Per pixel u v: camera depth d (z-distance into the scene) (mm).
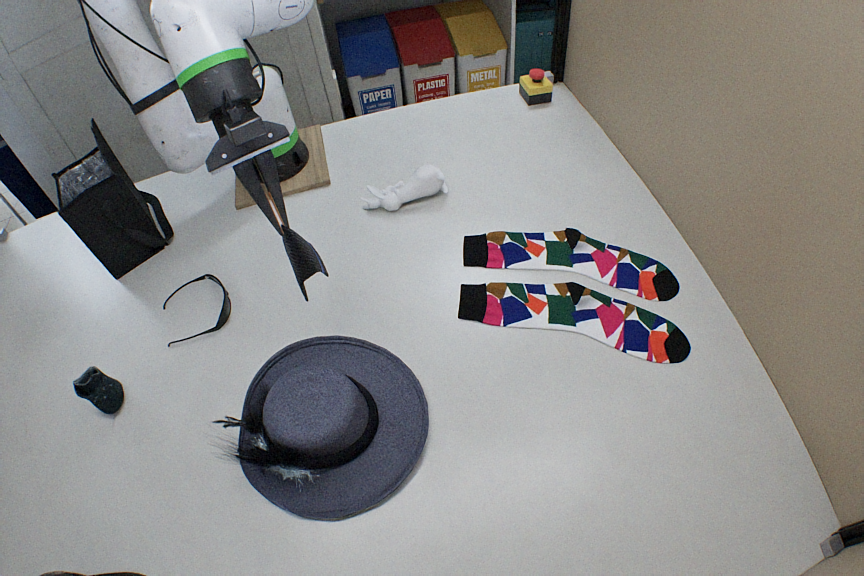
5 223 2435
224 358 872
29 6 1116
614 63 983
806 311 621
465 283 914
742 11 571
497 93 1255
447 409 779
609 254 912
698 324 813
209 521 701
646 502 656
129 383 858
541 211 998
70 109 1463
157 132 865
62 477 753
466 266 936
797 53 501
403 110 1245
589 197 1009
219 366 863
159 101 834
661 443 704
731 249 780
